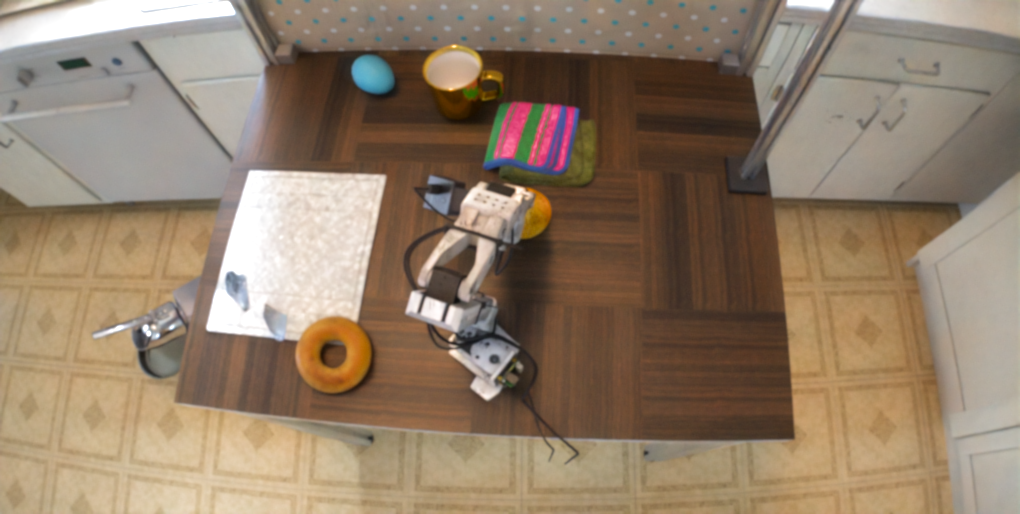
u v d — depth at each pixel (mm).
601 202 849
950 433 1506
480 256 562
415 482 1514
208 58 1113
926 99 1218
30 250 1785
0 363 1616
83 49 1038
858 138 1395
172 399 1590
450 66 883
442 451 1548
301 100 927
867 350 1644
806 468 1515
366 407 736
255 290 794
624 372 754
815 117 1318
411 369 756
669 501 1491
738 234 829
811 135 1391
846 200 1843
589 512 1484
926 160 1493
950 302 1497
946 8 988
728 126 902
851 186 1629
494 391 730
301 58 964
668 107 915
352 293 792
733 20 860
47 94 1168
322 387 717
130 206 1849
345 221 835
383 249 822
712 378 749
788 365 754
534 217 803
